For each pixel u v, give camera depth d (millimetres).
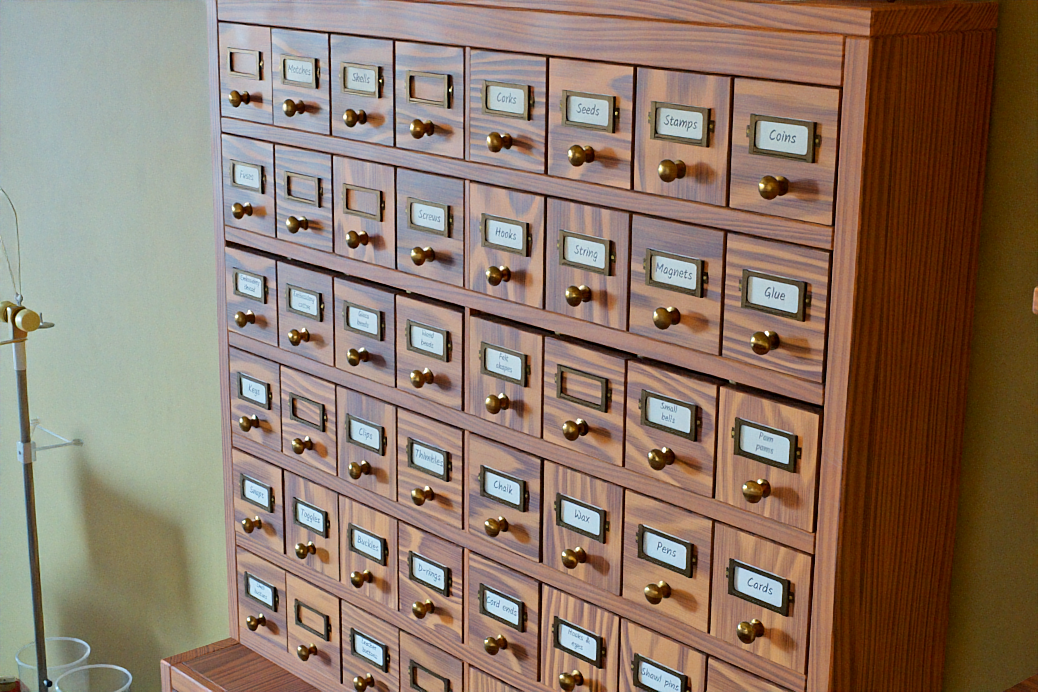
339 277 1828
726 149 1385
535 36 1534
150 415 2567
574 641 1633
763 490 1409
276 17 1835
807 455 1373
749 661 1464
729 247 1400
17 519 3003
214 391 2412
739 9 1351
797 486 1387
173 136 2380
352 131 1764
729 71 1370
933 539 1462
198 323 2414
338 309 1836
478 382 1676
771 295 1374
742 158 1375
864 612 1412
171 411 2516
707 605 1490
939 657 1509
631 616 1568
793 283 1351
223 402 2054
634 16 1438
